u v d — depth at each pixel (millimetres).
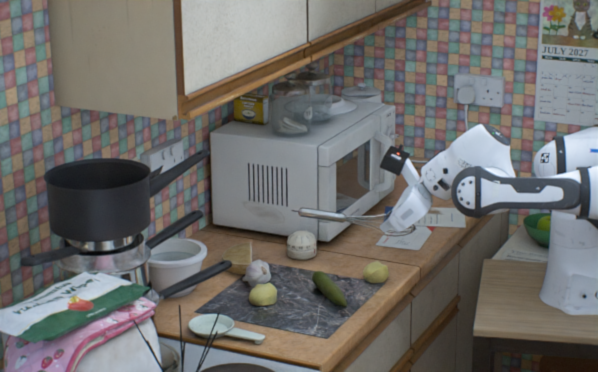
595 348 2560
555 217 2669
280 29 2660
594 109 3386
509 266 2931
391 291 2703
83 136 2576
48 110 2454
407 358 2877
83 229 2222
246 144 2972
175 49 2305
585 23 3329
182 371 1974
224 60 2449
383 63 3636
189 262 2634
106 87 2400
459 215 3170
